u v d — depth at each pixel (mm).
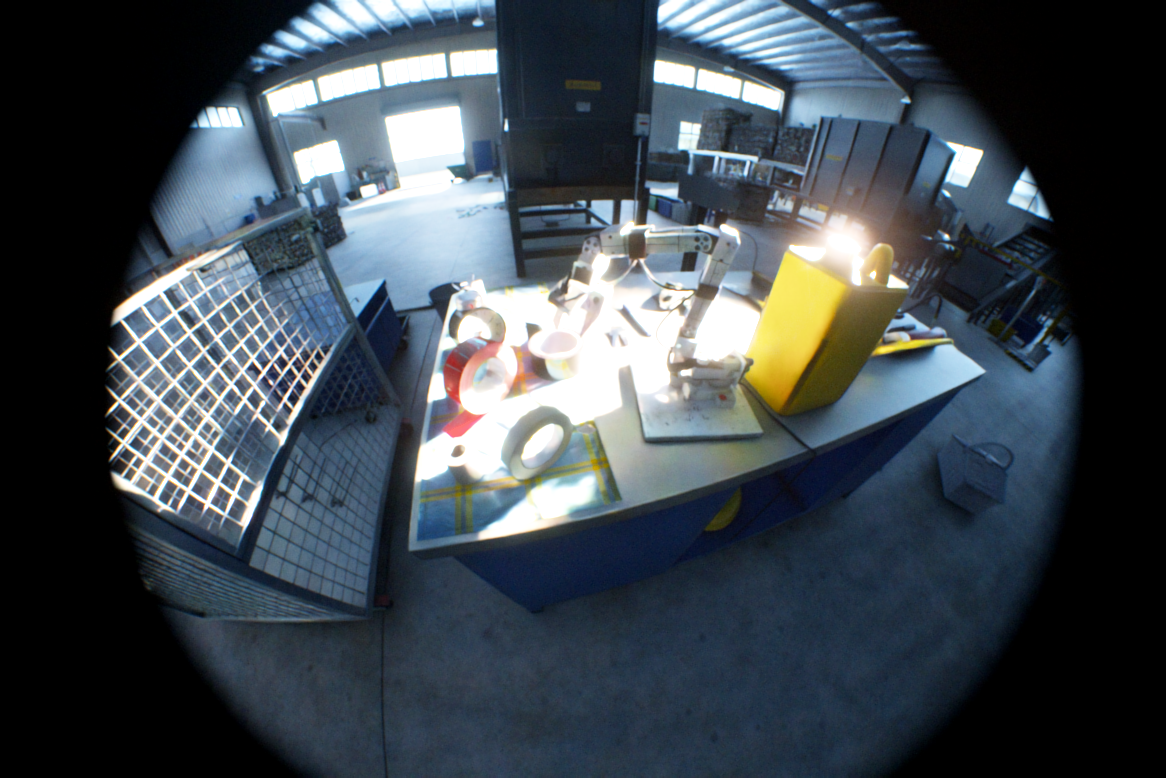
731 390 456
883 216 3775
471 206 6597
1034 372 2280
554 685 749
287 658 658
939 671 614
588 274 373
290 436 605
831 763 503
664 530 537
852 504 1193
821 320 347
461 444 355
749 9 7544
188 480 1078
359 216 7509
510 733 634
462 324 499
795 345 400
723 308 739
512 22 1388
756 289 853
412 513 332
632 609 933
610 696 729
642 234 323
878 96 9760
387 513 1141
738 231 5076
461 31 9639
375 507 970
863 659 722
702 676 763
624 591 979
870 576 941
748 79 14149
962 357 667
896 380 553
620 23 1524
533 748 607
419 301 2602
